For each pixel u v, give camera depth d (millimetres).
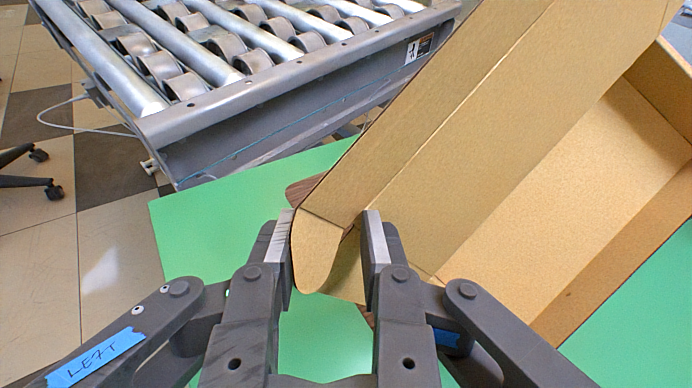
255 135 645
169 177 519
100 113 1719
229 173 651
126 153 1506
